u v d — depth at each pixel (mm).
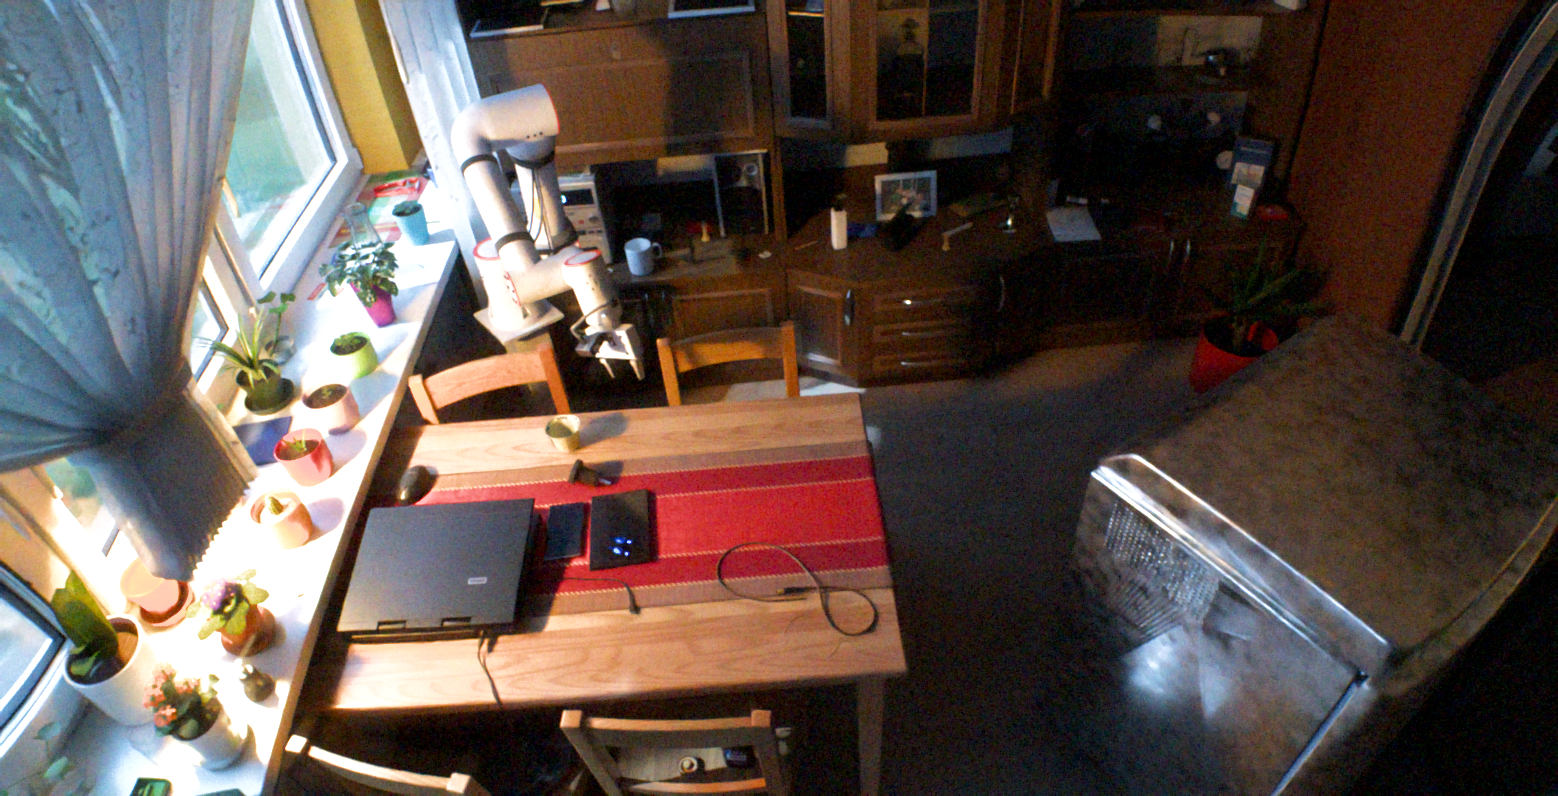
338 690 1537
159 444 1129
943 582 2540
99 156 963
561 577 1696
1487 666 1741
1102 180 3157
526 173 2078
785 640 1563
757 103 2673
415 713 1606
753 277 2920
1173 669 1681
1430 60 2159
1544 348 3140
